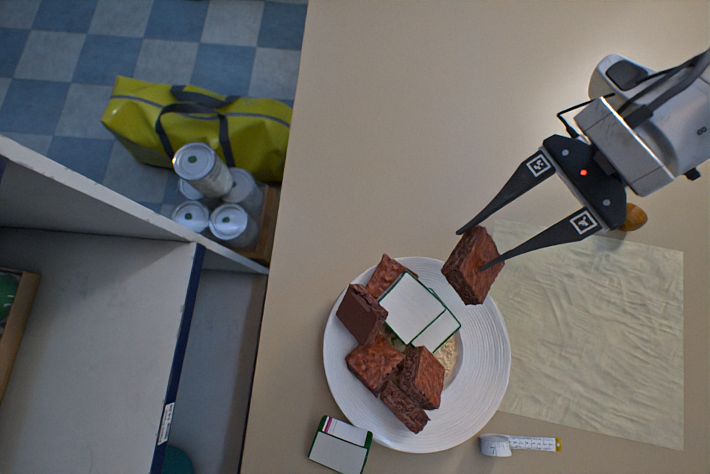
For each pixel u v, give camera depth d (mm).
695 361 606
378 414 546
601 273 641
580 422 581
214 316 953
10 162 346
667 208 674
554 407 586
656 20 781
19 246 638
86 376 585
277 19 1864
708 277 642
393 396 493
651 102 281
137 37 1828
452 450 569
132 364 591
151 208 1603
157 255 636
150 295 619
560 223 359
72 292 619
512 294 630
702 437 578
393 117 716
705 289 637
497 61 751
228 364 923
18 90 1745
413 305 536
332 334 569
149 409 574
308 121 711
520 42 763
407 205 670
